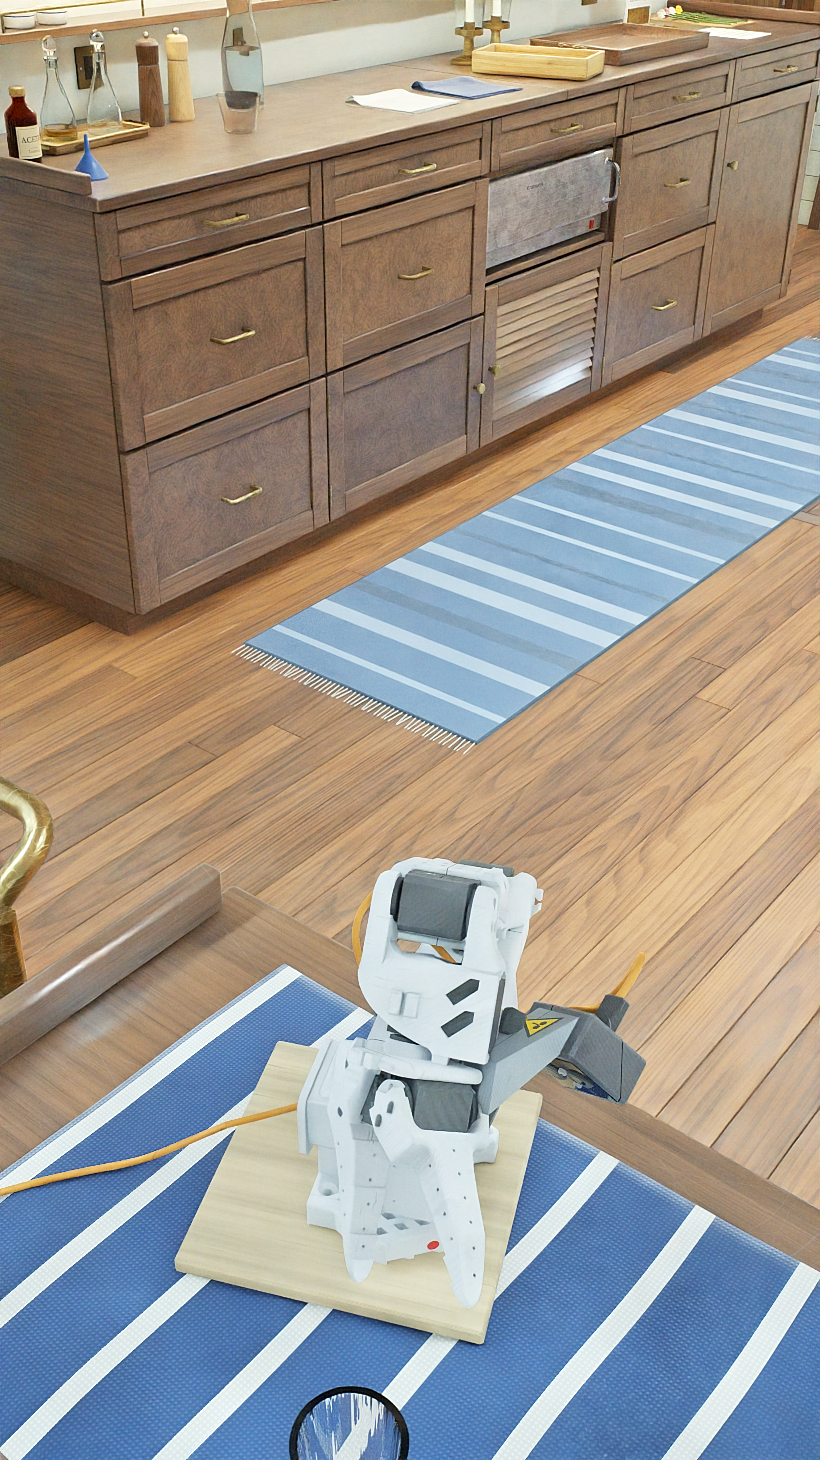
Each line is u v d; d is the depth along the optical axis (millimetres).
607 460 3963
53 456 2980
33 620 3178
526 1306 734
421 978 625
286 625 3158
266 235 2934
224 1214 766
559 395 4050
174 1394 692
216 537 3136
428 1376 702
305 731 2812
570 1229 773
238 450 3096
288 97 3430
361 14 3739
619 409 4312
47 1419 680
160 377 2847
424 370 3523
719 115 4217
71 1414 682
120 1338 717
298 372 3153
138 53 3040
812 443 4080
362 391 3361
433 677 2977
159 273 2746
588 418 4248
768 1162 1934
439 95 3474
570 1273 751
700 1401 692
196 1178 799
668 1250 762
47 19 2957
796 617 3224
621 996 661
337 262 3130
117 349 2727
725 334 4900
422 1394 694
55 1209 780
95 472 2915
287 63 3595
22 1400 688
